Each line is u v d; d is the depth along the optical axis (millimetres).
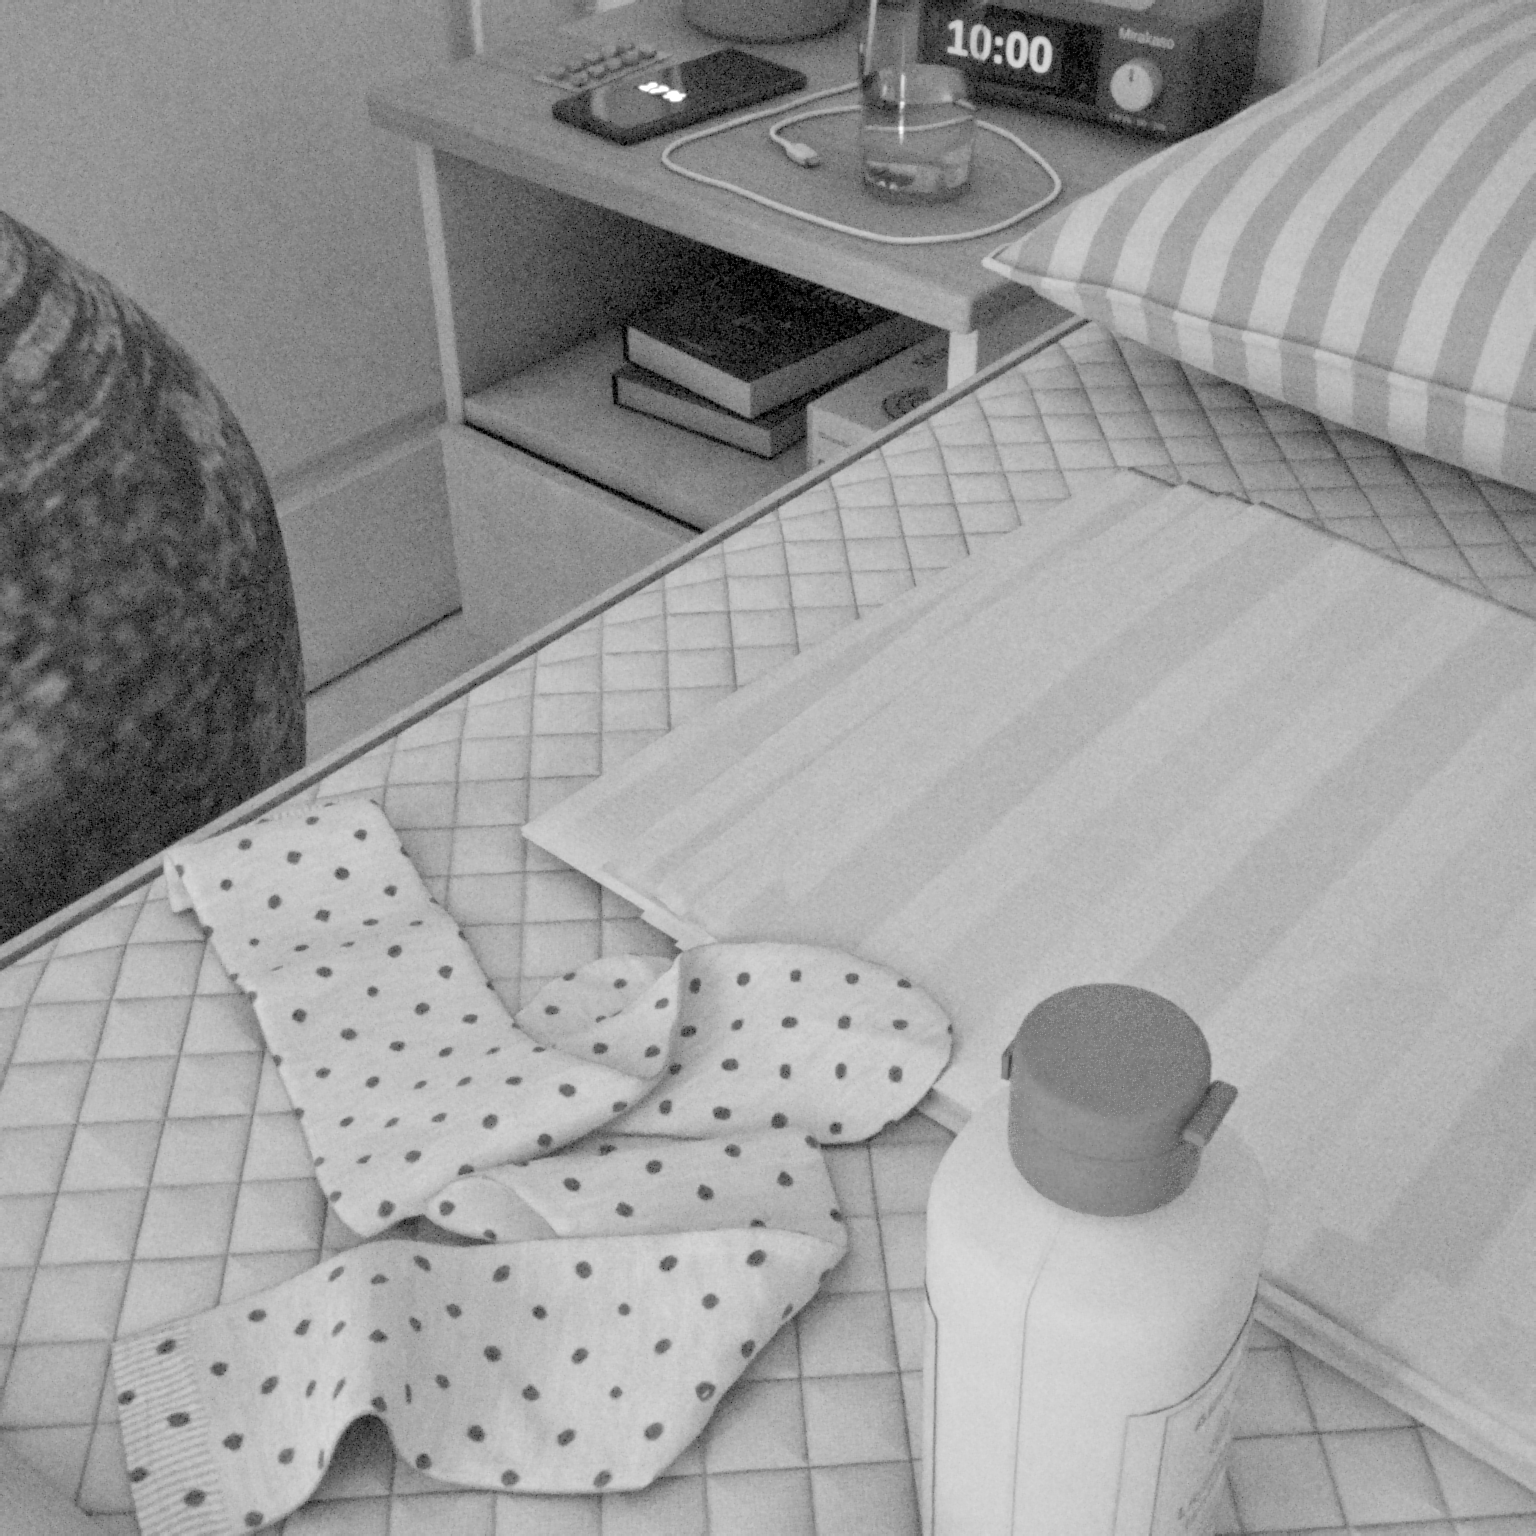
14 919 749
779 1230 472
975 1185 350
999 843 587
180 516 809
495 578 1413
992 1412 360
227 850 591
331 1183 496
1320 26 1206
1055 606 690
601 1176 493
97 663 755
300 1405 449
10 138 1268
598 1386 455
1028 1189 344
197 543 814
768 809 604
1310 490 786
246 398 1496
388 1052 542
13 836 735
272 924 582
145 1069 541
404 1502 437
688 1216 488
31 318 793
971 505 778
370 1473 443
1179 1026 335
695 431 1326
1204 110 1145
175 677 790
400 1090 528
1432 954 554
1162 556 716
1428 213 735
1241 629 676
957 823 594
